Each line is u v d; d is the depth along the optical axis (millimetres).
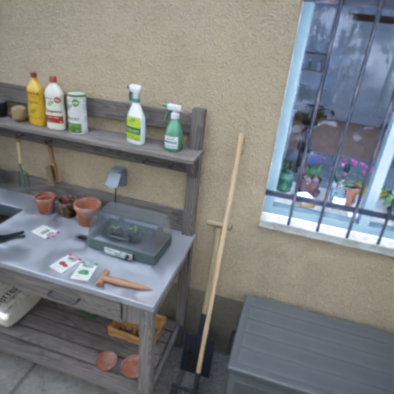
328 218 1792
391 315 1797
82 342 1973
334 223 1794
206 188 1800
